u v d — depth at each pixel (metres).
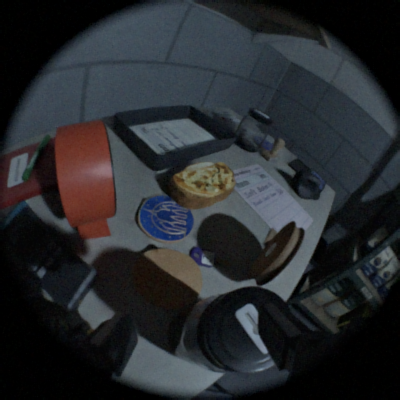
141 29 0.288
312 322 0.934
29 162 0.215
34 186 0.210
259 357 0.086
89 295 0.168
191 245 0.270
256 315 0.110
